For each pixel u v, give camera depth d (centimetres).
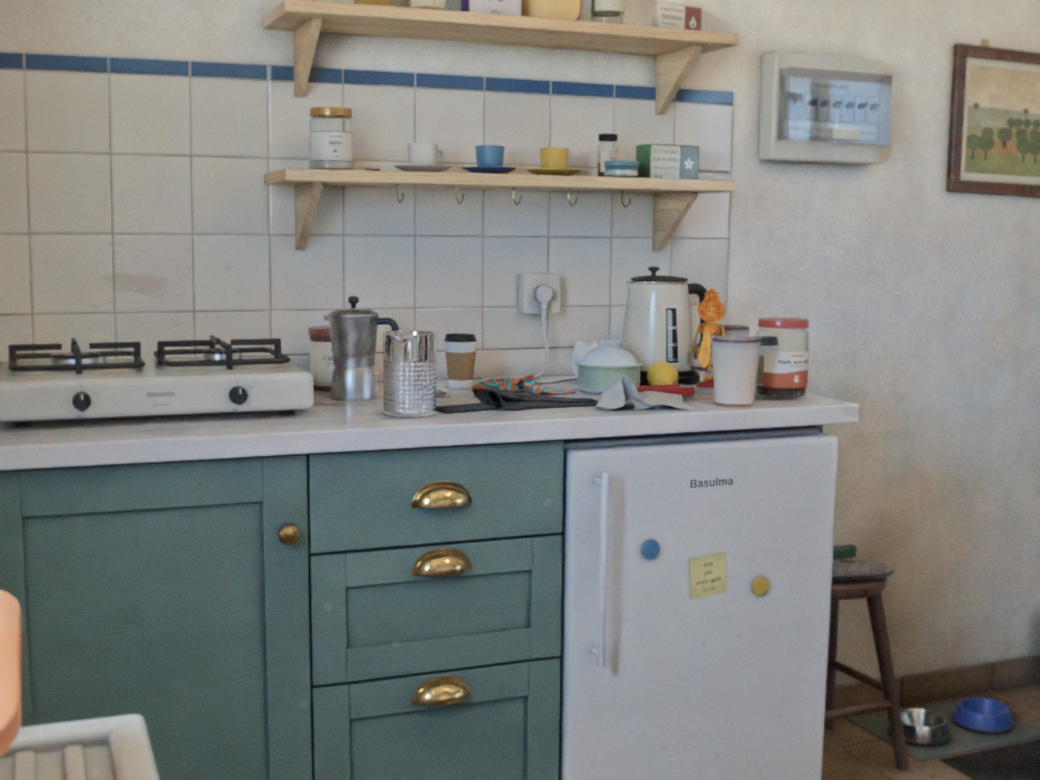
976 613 326.1
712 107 277.9
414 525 202.6
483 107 258.1
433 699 205.1
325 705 200.8
